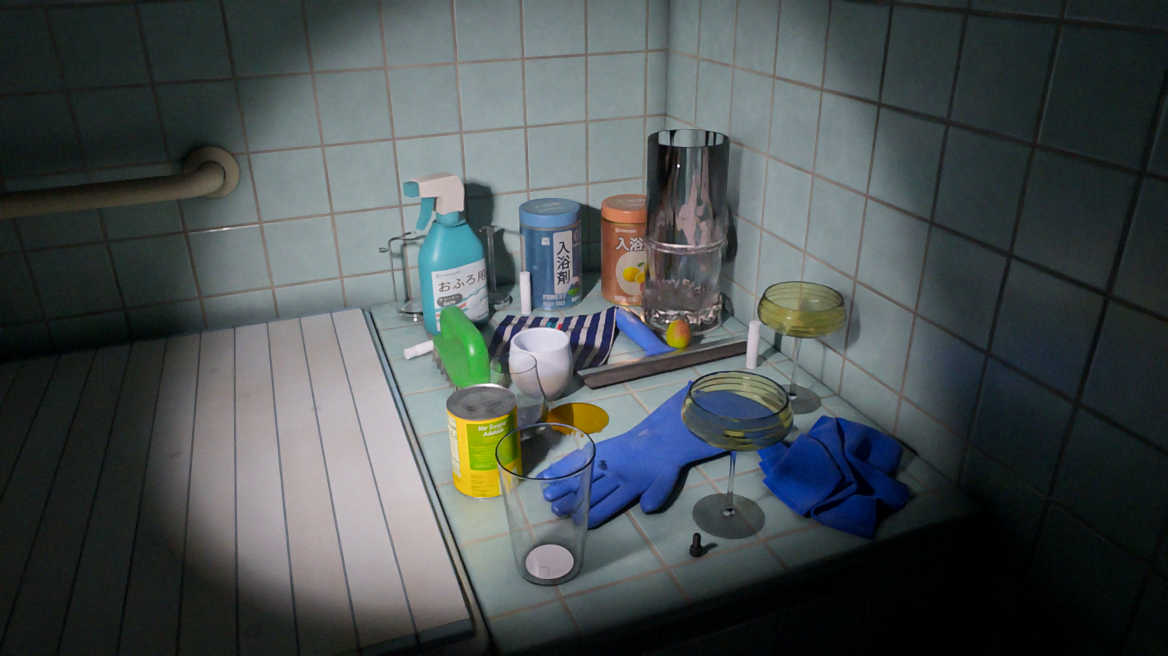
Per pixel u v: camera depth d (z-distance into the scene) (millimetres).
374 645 700
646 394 1102
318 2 1172
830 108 1017
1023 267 786
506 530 853
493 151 1354
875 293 996
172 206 1210
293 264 1310
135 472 931
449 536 846
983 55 788
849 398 1079
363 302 1378
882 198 956
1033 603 841
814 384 1121
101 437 998
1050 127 732
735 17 1181
